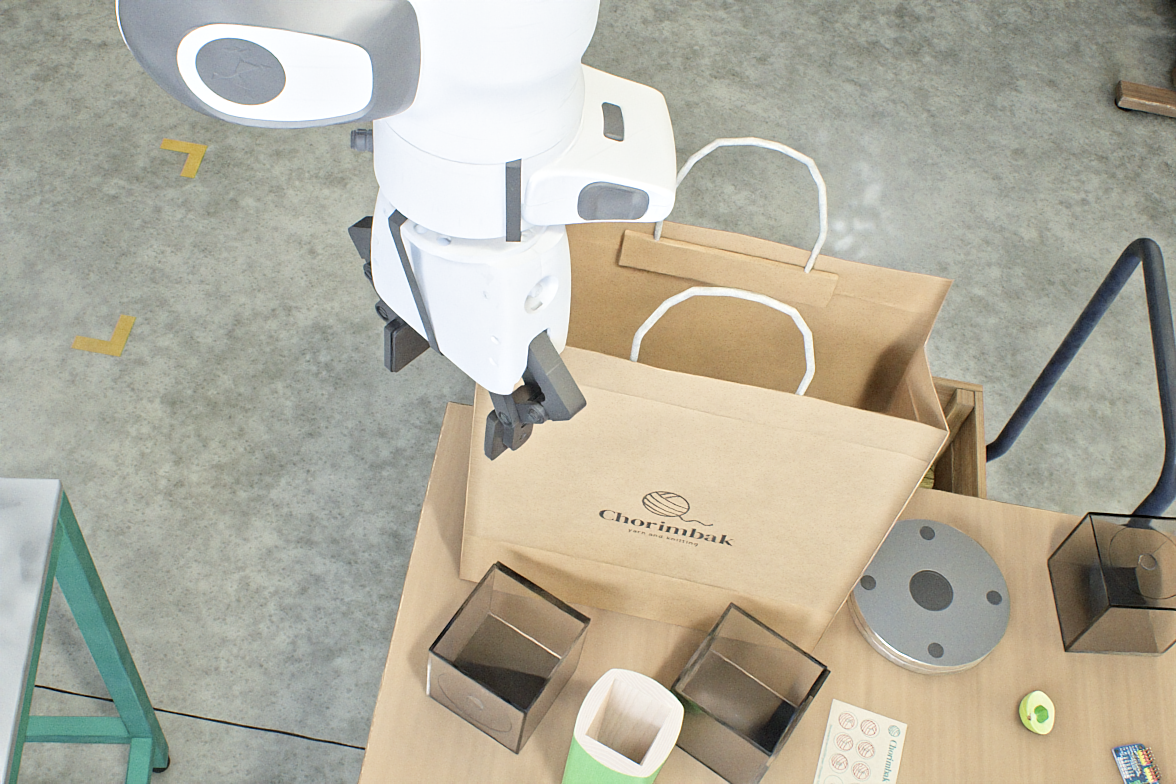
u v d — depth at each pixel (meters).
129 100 2.430
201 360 2.137
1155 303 1.334
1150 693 0.993
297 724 1.830
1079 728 0.971
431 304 0.652
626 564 0.921
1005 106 2.677
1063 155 2.617
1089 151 2.632
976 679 0.984
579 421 0.790
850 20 2.770
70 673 1.833
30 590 1.135
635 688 0.829
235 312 2.195
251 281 2.233
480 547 0.938
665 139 0.589
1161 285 1.344
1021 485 2.175
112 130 2.385
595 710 0.818
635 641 0.972
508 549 0.933
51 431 2.037
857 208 2.475
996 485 2.170
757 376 0.905
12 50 2.470
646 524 0.872
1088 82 2.747
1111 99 2.726
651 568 0.919
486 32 0.481
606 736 0.894
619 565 0.925
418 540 0.997
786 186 2.486
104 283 2.199
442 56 0.492
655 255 0.815
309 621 1.914
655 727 0.851
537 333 0.644
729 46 2.683
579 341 0.909
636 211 0.581
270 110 0.494
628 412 0.774
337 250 2.289
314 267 2.263
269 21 0.459
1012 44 2.787
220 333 2.169
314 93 0.487
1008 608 0.999
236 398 2.105
